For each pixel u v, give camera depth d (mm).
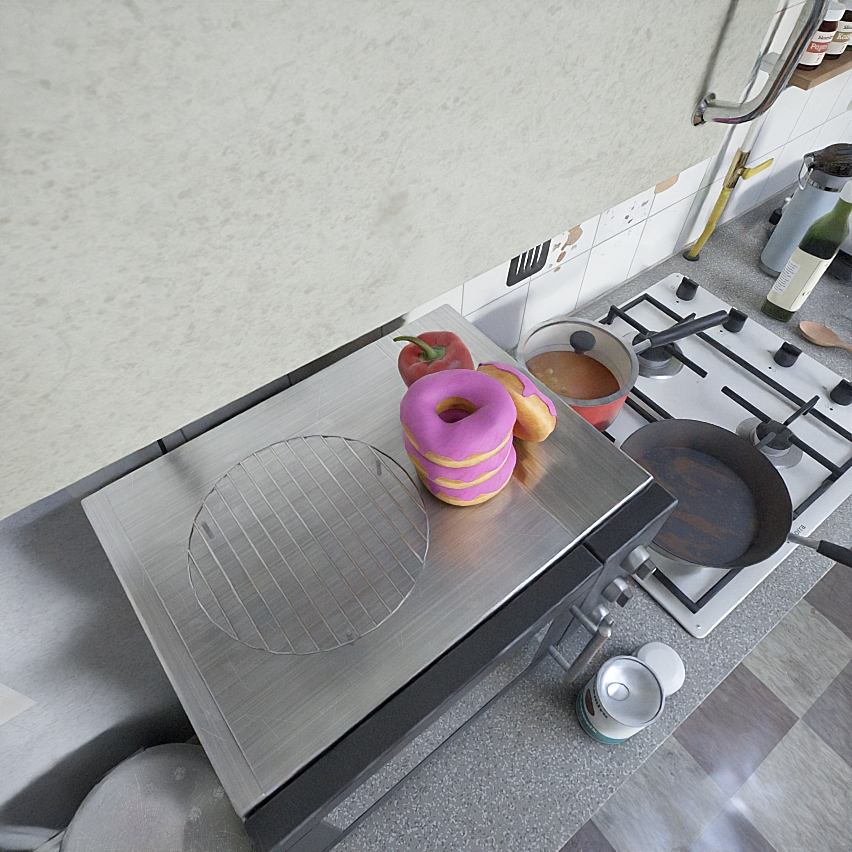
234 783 452
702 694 758
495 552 566
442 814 680
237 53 191
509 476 589
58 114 173
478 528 581
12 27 154
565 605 565
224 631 489
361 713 482
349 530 579
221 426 653
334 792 451
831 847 1400
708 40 339
